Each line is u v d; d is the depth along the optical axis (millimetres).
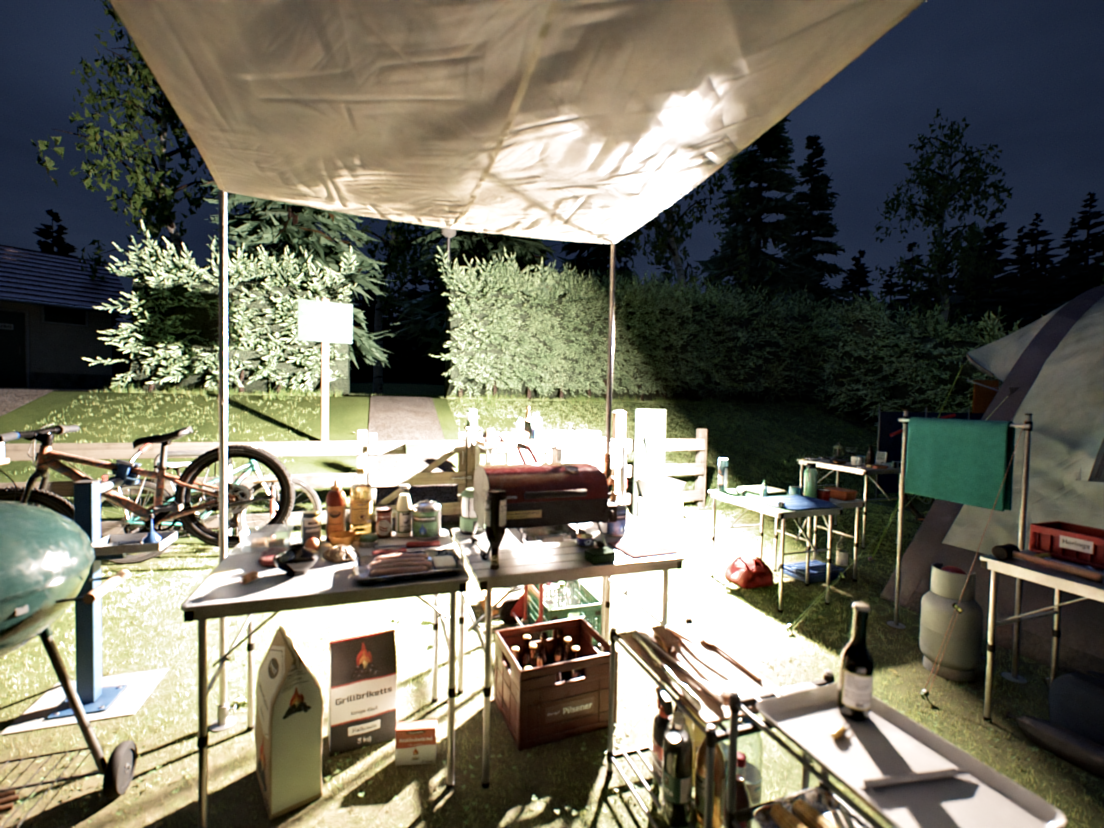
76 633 1937
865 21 944
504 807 1525
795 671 2331
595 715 1884
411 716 1946
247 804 1515
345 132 1196
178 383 8145
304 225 11788
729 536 4634
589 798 1566
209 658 2335
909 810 809
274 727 1456
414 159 1304
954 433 2519
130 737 1791
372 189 1556
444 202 1597
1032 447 2970
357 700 1754
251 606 1342
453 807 1521
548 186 1469
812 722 1026
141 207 14585
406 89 1020
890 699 2126
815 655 2483
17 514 1250
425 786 1600
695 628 1684
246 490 2358
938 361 9119
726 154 1392
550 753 1760
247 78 1037
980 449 2408
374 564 1558
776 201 16049
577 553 1799
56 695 2021
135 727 1849
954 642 2265
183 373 8013
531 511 1711
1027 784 1663
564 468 1838
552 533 1840
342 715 1731
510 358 9698
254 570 1485
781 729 975
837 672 2331
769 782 1648
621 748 1793
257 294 8321
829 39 971
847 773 887
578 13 837
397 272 21173
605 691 1897
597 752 1770
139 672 2197
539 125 1138
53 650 1409
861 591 3344
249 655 1831
